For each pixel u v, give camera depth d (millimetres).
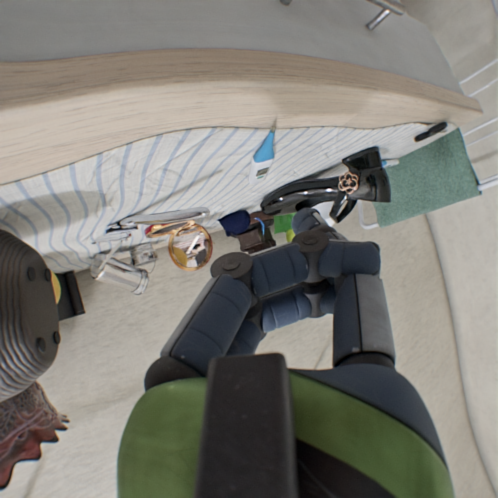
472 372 1060
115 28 139
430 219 1153
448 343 1092
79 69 111
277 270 116
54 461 454
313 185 425
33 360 152
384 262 975
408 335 968
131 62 123
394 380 64
